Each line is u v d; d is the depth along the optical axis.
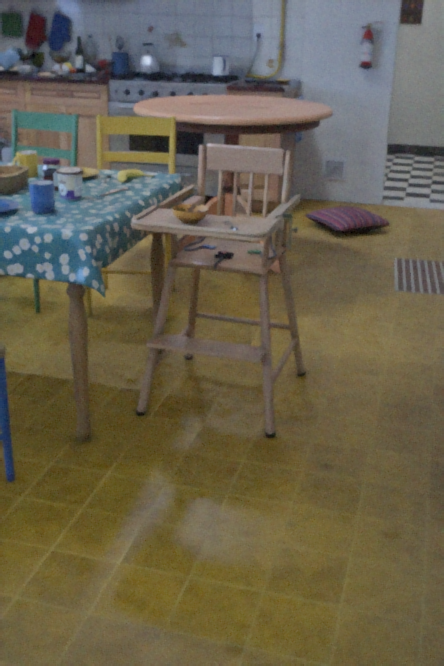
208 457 2.624
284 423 2.850
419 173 7.344
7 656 1.807
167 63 6.158
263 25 5.863
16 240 2.391
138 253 4.789
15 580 2.046
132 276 4.378
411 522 2.310
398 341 3.580
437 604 1.991
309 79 5.924
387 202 6.198
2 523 2.270
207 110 4.181
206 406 2.961
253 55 5.963
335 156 6.082
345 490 2.458
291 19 5.798
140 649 1.834
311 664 1.801
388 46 5.695
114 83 5.706
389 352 3.462
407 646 1.857
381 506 2.382
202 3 5.924
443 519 2.326
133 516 2.313
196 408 2.945
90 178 3.109
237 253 2.843
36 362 3.299
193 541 2.209
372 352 3.459
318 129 6.041
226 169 2.923
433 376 3.242
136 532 2.242
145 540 2.209
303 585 2.048
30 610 1.946
